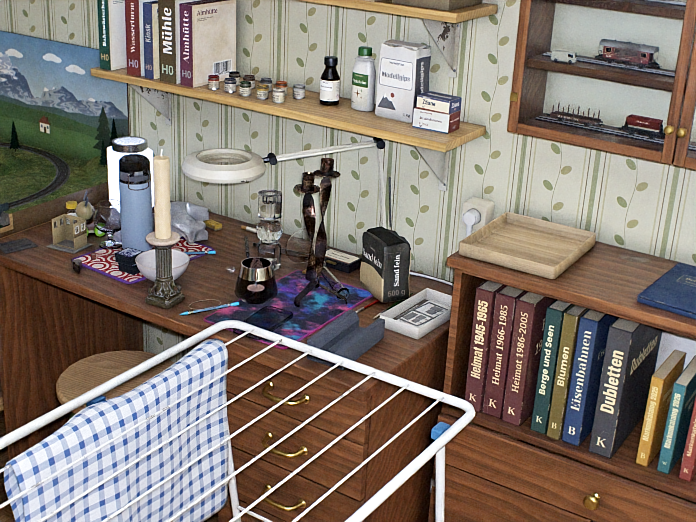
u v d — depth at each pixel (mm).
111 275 2474
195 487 1860
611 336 2048
